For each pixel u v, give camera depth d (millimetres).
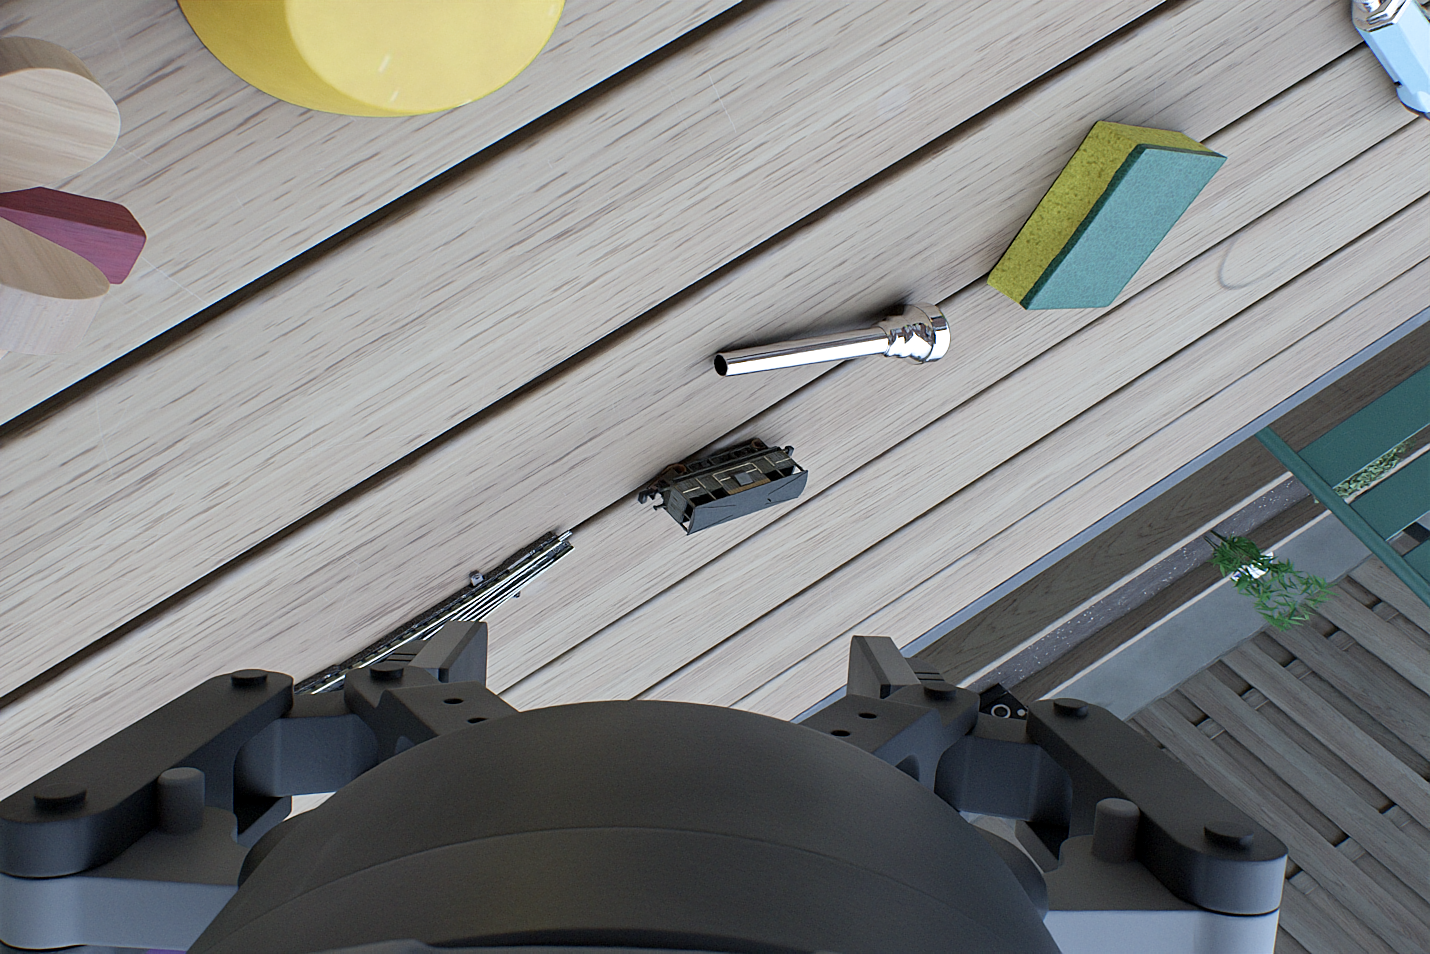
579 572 475
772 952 63
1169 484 816
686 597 546
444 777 91
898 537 627
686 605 553
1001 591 798
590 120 302
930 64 354
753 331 410
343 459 350
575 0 272
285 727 176
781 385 447
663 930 64
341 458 349
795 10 310
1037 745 178
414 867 74
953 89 369
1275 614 4679
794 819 82
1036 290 451
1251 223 568
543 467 405
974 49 360
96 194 246
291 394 319
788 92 332
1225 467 1941
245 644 392
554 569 462
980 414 564
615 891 68
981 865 93
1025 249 452
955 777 183
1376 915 4061
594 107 300
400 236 298
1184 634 4708
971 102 379
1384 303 764
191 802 140
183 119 244
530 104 287
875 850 82
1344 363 819
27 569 316
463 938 63
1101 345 578
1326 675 4512
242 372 304
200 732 155
